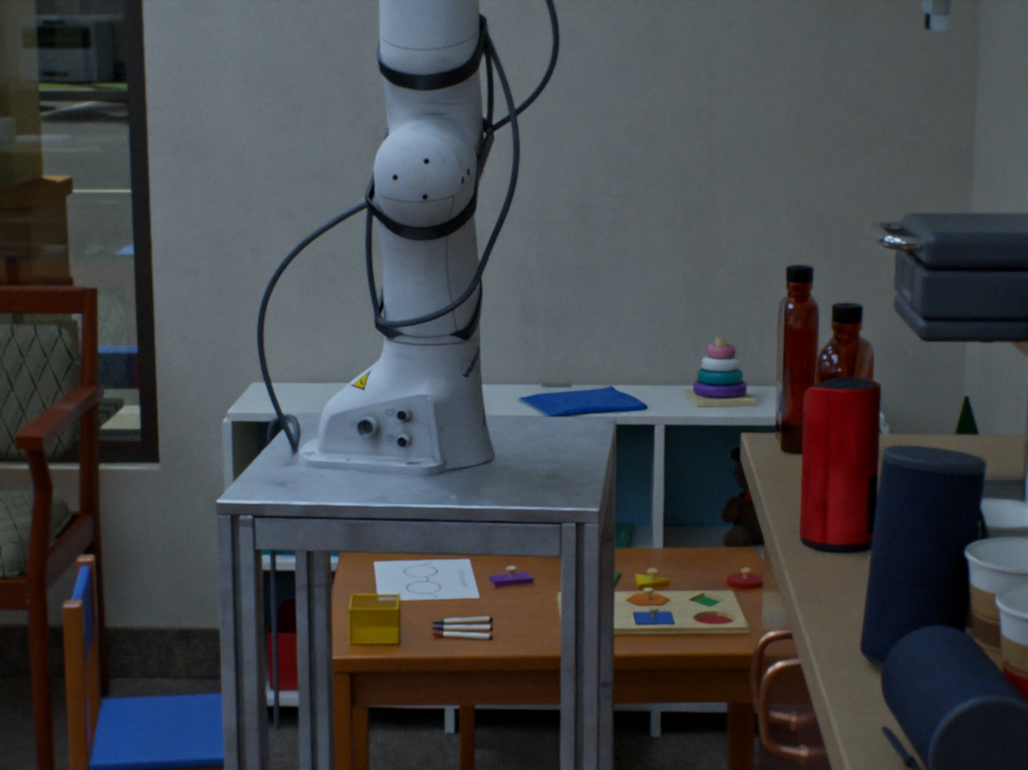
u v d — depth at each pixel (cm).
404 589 321.8
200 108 399.4
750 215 398.8
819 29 391.1
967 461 155.4
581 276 402.7
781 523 202.2
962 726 128.7
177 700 328.4
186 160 401.6
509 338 405.8
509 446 237.0
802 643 169.1
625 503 409.4
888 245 191.3
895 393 404.6
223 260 405.2
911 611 155.1
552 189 399.5
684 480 408.0
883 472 157.0
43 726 358.2
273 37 396.0
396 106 226.2
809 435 191.2
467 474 223.5
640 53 393.5
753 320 402.9
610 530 251.4
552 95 395.9
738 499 393.8
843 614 173.1
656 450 377.9
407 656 290.3
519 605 313.6
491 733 390.9
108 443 419.0
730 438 405.8
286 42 396.1
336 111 398.4
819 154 395.9
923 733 131.5
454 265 222.6
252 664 215.5
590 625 211.3
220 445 412.8
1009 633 138.7
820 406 189.6
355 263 404.2
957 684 132.2
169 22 396.4
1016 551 155.4
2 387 396.8
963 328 189.3
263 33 396.0
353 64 396.4
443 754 380.3
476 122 227.1
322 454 228.6
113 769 303.0
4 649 422.3
